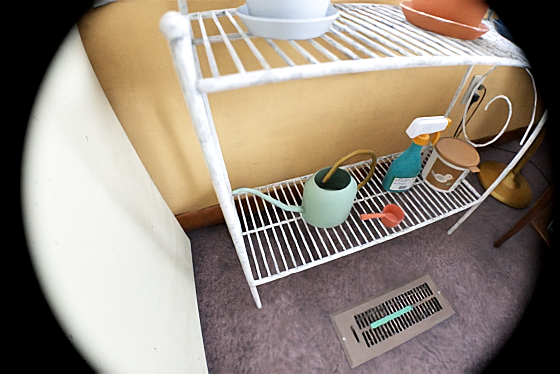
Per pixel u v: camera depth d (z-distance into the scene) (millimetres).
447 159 568
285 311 620
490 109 882
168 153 551
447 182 611
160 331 337
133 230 350
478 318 593
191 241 751
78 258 205
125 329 248
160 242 457
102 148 308
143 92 431
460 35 259
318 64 180
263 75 169
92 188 263
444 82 683
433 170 624
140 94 432
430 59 206
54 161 199
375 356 545
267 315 612
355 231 787
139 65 394
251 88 505
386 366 530
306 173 783
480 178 940
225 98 502
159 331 334
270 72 170
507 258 713
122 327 243
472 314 602
